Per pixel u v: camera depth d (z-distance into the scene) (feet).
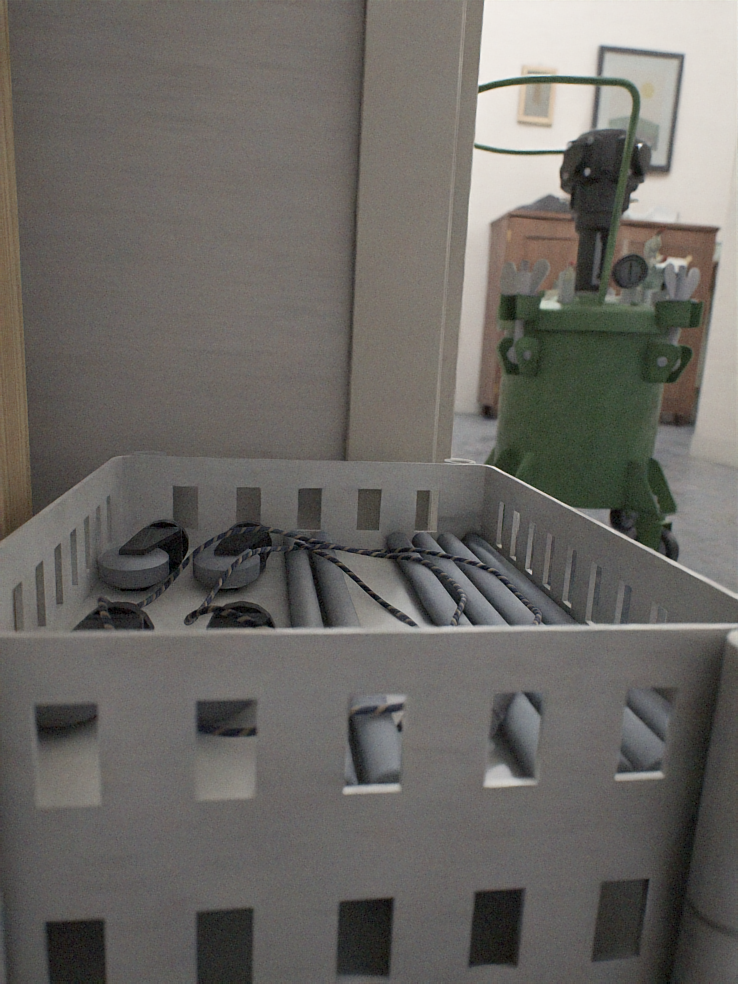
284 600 1.339
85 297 1.643
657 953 0.796
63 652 0.623
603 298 3.074
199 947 0.833
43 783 0.758
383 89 1.587
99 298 1.647
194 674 0.645
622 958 0.792
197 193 1.624
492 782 0.723
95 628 0.944
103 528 1.428
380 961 0.826
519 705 0.876
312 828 0.696
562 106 10.722
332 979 0.737
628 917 0.910
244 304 1.687
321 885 0.712
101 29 1.534
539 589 1.332
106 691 0.636
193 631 0.643
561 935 0.770
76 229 1.611
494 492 1.658
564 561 1.271
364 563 1.597
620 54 10.603
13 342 1.194
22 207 1.589
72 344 1.662
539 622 1.134
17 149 1.564
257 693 0.658
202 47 1.564
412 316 1.699
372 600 1.363
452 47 1.585
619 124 10.810
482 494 1.718
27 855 0.658
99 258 1.629
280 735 0.670
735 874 0.690
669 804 0.755
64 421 1.696
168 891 0.687
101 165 1.590
